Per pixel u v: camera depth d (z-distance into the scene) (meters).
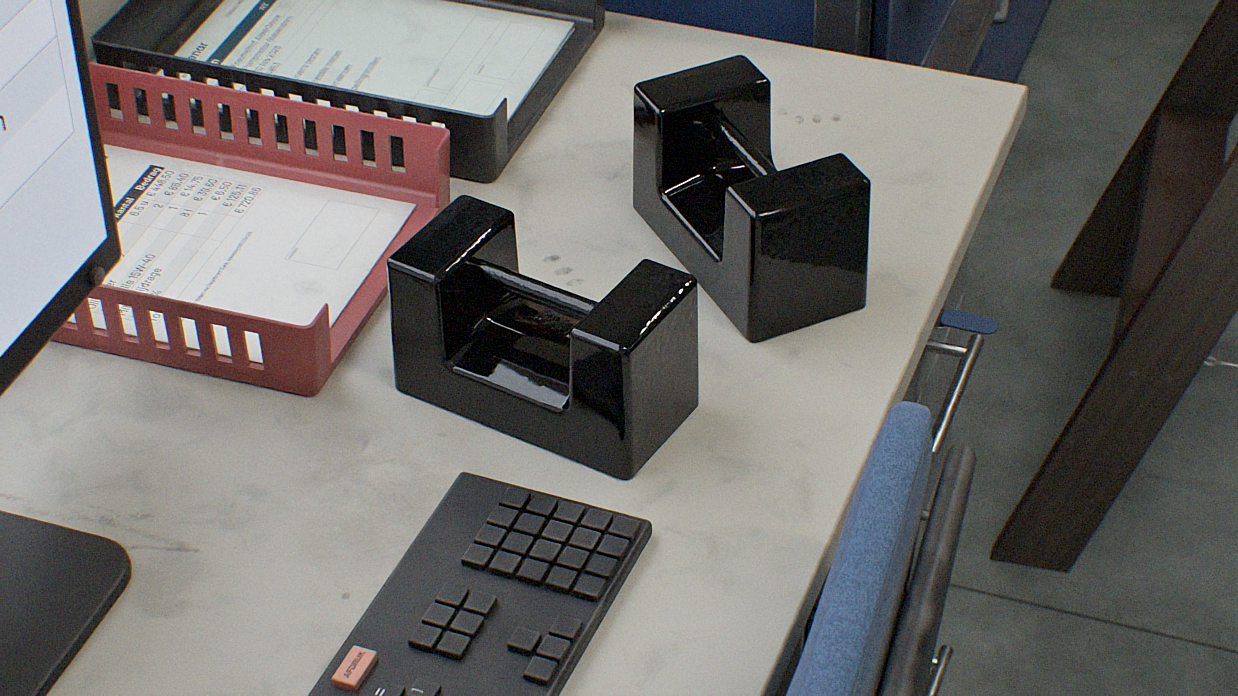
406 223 1.853
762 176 1.710
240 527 1.598
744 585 1.551
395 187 1.887
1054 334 2.938
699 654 1.504
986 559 2.637
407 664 1.481
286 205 1.870
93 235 1.600
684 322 1.623
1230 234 2.337
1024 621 2.563
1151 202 2.664
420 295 1.637
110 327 1.720
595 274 1.807
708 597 1.543
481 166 1.887
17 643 1.502
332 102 1.899
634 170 1.846
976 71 2.622
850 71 2.019
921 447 1.419
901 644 1.320
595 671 1.494
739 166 1.832
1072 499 2.562
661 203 1.816
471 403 1.668
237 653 1.509
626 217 1.863
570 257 1.824
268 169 1.911
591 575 1.531
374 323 1.765
